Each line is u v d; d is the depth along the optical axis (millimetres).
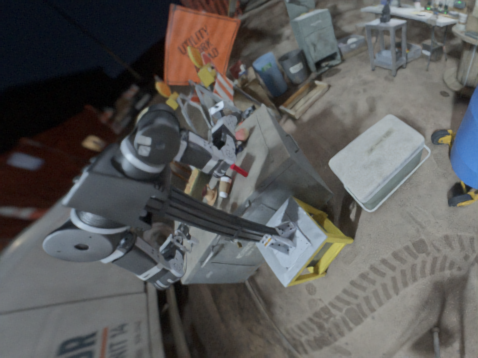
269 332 549
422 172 1340
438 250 1031
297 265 569
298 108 1755
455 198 1065
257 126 735
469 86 1859
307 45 1670
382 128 1083
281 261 559
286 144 764
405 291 885
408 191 1258
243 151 651
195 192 430
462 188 1267
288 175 689
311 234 651
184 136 145
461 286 891
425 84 1947
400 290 889
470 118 830
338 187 1265
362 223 1127
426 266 975
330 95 1859
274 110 1605
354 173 916
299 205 727
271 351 437
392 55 1767
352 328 720
